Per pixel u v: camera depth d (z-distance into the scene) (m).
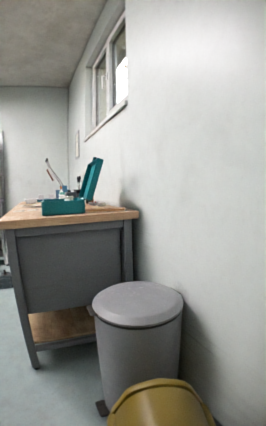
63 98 3.415
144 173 1.158
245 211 0.601
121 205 1.489
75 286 1.185
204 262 0.776
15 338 1.352
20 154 3.243
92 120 2.356
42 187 3.429
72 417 0.781
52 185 3.489
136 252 1.317
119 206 1.524
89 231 1.194
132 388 0.468
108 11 1.520
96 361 1.193
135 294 0.813
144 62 1.057
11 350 1.219
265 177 0.531
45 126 3.353
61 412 0.803
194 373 0.831
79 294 1.198
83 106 2.410
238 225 0.628
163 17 0.848
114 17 1.475
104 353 0.740
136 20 1.089
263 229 0.547
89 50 2.116
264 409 0.490
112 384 0.736
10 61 2.354
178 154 0.877
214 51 0.623
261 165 0.538
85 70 2.298
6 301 1.876
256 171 0.555
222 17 0.557
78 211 1.146
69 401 0.877
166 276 1.022
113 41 1.695
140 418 0.378
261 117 0.517
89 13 1.703
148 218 1.151
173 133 0.894
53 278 1.134
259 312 0.555
